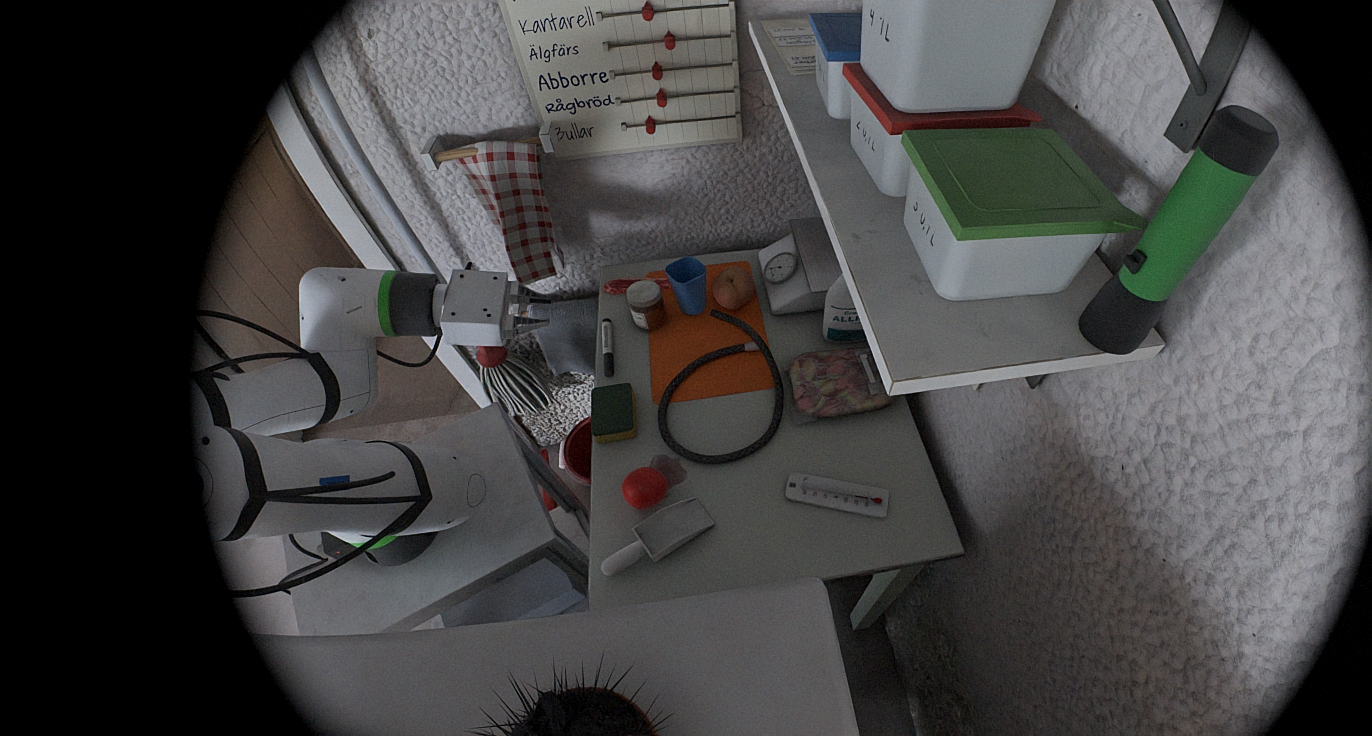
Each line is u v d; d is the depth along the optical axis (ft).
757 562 2.318
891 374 1.080
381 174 2.727
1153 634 1.309
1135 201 1.189
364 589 2.542
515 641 1.117
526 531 2.783
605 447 2.658
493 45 2.324
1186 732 1.168
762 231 3.632
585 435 4.847
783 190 3.389
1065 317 1.186
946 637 3.001
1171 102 1.016
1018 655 2.117
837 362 2.844
